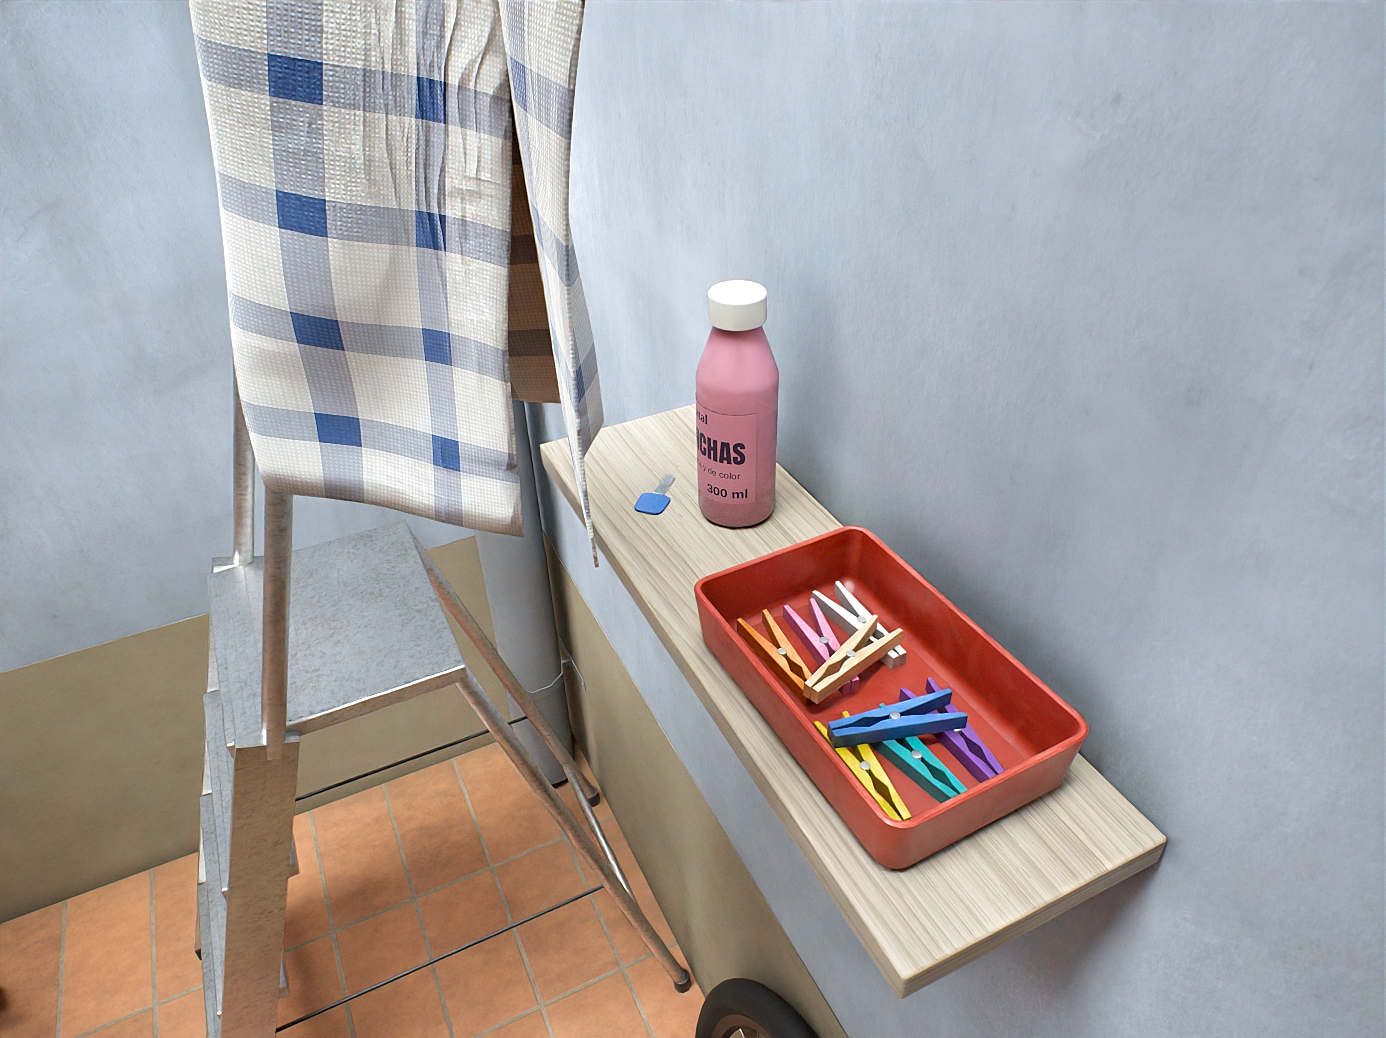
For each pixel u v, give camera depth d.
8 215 1.151
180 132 1.183
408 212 0.257
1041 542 0.504
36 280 1.198
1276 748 0.405
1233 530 0.395
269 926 1.093
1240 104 0.343
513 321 0.334
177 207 1.224
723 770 1.119
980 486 0.538
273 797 1.011
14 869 1.631
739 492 0.667
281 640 0.917
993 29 0.438
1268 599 0.389
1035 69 0.422
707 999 1.246
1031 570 0.518
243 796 0.994
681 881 1.463
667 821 1.439
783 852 1.007
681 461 0.763
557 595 1.732
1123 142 0.391
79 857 1.676
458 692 1.861
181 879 1.738
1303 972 0.425
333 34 0.232
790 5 0.577
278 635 0.912
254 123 0.245
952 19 0.459
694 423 0.810
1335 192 0.322
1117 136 0.393
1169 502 0.421
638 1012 1.524
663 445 0.783
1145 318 0.405
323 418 0.292
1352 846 0.385
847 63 0.542
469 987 1.563
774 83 0.616
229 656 1.084
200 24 0.234
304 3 0.229
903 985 0.426
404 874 1.734
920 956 0.430
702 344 0.835
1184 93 0.361
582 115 0.948
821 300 0.637
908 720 0.510
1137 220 0.396
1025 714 0.514
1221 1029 0.482
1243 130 0.344
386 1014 1.531
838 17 0.538
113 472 1.361
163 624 1.517
